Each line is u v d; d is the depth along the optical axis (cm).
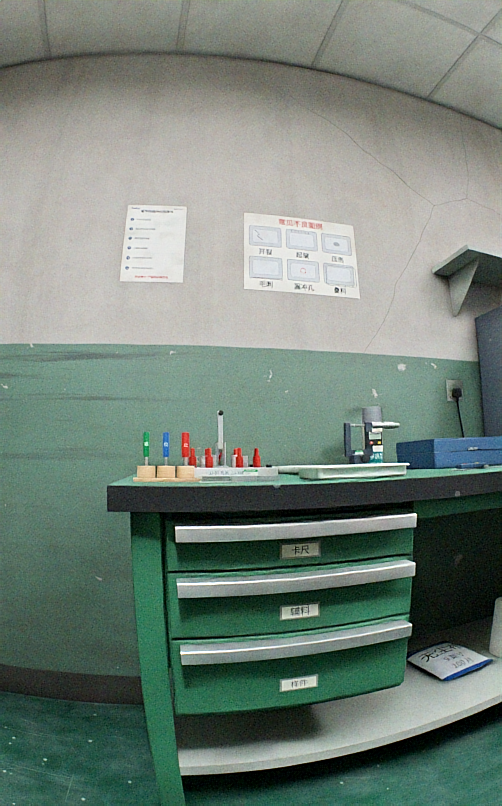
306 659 70.9
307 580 69.5
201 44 153.4
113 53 151.1
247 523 71.3
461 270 158.2
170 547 69.1
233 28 144.0
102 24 130.8
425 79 168.3
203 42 152.1
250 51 159.6
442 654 108.5
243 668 68.5
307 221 157.1
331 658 71.8
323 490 71.6
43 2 105.0
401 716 84.5
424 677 103.8
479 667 102.7
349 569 73.1
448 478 76.8
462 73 157.9
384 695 96.9
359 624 73.8
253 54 161.7
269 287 150.4
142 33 141.7
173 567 68.7
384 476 82.8
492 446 122.5
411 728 78.2
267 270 151.1
